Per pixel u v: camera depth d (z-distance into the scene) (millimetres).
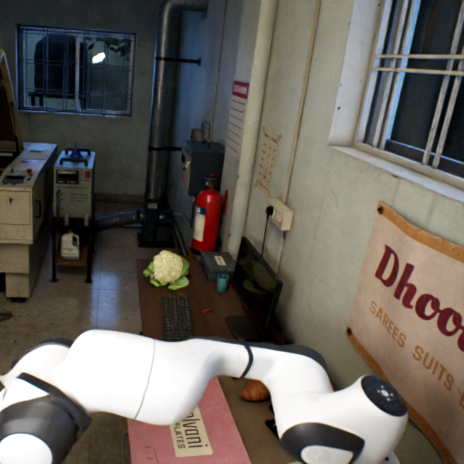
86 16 4720
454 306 865
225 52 2837
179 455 995
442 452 860
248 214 2243
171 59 3647
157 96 3690
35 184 2809
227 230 2344
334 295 1360
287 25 1824
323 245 1447
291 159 1715
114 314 3038
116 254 3977
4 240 2778
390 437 548
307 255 1561
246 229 2264
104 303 3165
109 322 2940
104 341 560
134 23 4791
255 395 1193
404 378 990
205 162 2579
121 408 538
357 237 1249
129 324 2935
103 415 2154
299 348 671
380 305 1115
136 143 5235
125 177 5360
